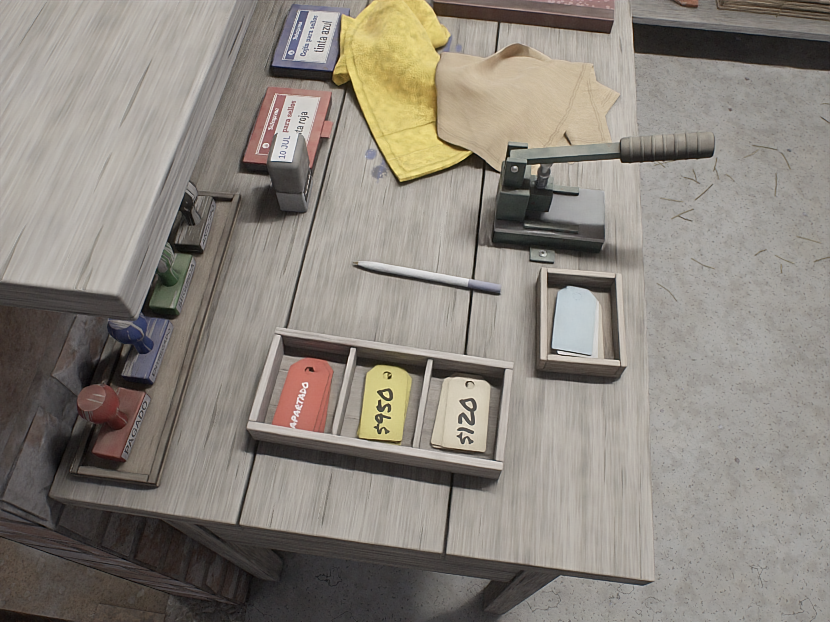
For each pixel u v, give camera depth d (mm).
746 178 1692
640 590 1227
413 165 707
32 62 305
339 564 1257
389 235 671
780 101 1823
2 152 278
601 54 795
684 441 1363
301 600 1227
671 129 1775
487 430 567
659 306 1516
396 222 678
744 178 1692
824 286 1536
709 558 1252
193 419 580
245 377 598
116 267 249
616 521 534
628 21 823
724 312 1506
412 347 578
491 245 663
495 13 815
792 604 1210
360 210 686
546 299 605
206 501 545
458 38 811
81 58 305
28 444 524
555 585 1234
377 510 540
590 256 656
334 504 543
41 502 548
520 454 561
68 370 569
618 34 812
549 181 628
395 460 551
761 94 1836
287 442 559
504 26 820
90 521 633
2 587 1241
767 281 1544
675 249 1590
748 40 1943
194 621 1212
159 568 815
